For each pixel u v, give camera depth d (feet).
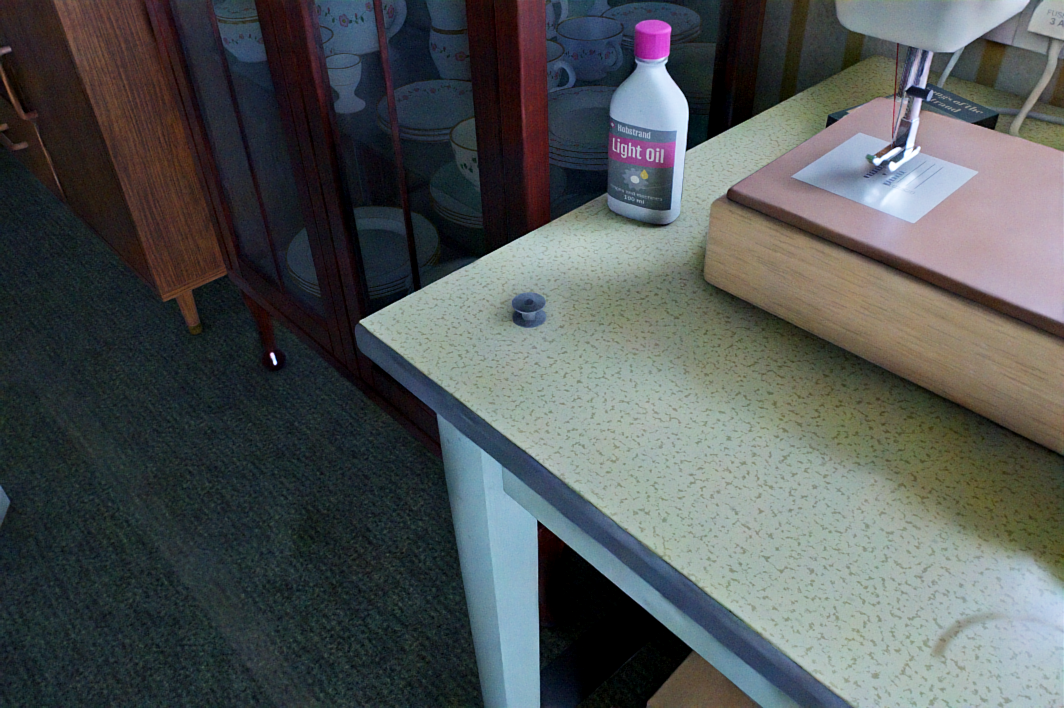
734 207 1.672
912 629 1.215
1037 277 1.423
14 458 5.001
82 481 4.848
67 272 6.425
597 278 1.874
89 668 3.976
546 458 1.484
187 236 5.048
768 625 1.228
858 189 1.651
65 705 3.843
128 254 5.260
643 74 1.846
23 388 5.460
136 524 4.602
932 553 1.310
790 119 2.408
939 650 1.190
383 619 4.114
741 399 1.576
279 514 4.618
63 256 6.591
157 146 4.694
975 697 1.138
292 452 4.958
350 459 4.901
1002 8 1.427
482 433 1.565
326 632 4.072
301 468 4.862
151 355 5.661
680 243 1.964
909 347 1.522
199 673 3.937
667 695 2.799
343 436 5.040
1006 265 1.451
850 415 1.535
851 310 1.574
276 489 4.752
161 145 4.706
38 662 4.008
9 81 5.198
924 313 1.469
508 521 2.044
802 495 1.403
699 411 1.556
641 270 1.890
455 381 1.640
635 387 1.610
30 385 5.479
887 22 1.437
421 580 4.272
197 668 3.956
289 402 5.275
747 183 1.684
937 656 1.183
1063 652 1.181
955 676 1.161
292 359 5.579
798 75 3.048
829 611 1.242
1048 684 1.148
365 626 4.089
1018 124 2.282
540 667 3.899
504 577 2.158
